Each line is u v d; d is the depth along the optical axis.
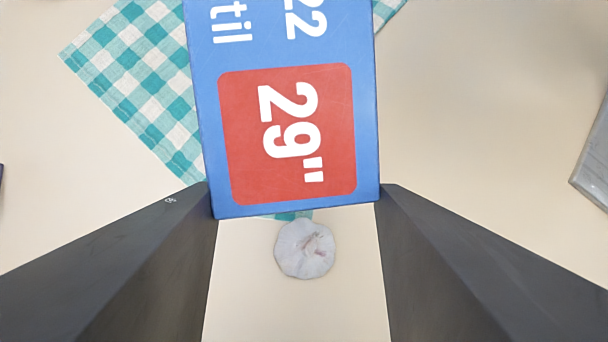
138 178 0.353
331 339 0.347
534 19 0.425
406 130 0.386
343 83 0.103
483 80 0.404
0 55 0.358
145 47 0.372
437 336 0.065
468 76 0.403
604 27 0.436
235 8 0.095
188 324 0.085
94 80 0.362
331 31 0.099
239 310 0.343
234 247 0.352
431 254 0.070
